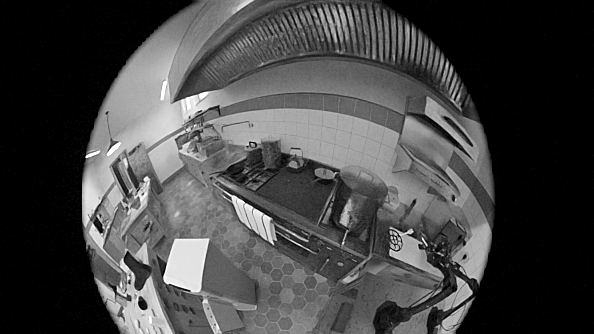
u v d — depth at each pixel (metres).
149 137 1.907
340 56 0.459
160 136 2.340
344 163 1.128
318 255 0.958
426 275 0.356
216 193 1.764
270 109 1.206
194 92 0.974
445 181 0.265
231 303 1.018
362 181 0.597
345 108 0.805
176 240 0.521
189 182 3.007
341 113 0.854
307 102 0.954
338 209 0.724
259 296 1.148
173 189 2.823
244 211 1.045
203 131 2.390
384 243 0.633
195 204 2.279
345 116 0.851
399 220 0.748
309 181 1.141
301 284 1.256
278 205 0.960
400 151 0.604
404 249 0.561
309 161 1.296
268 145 1.154
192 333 0.347
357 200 0.570
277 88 0.996
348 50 0.378
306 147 1.277
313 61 0.643
